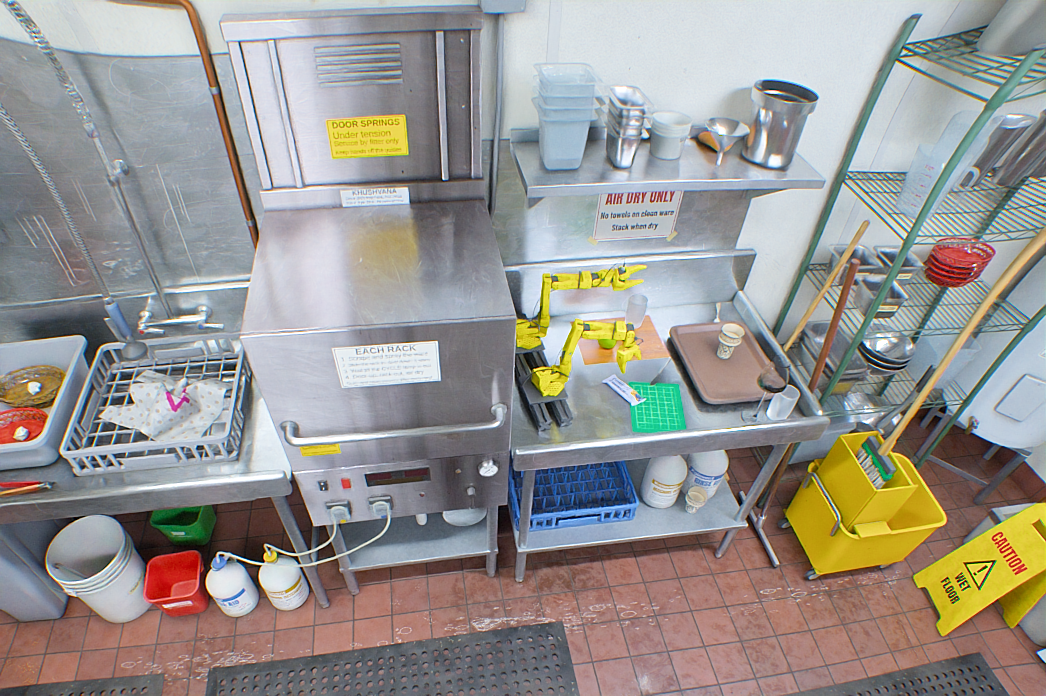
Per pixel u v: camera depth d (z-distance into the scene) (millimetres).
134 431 1879
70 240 1841
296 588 2387
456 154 1774
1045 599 2369
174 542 2619
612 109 1641
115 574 2191
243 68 1497
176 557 2418
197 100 1607
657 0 1591
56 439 1804
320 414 1650
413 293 1552
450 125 1709
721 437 1908
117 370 2054
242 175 1794
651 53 1700
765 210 2159
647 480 2427
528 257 2160
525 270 2162
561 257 2181
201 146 1705
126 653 2325
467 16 1485
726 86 1799
